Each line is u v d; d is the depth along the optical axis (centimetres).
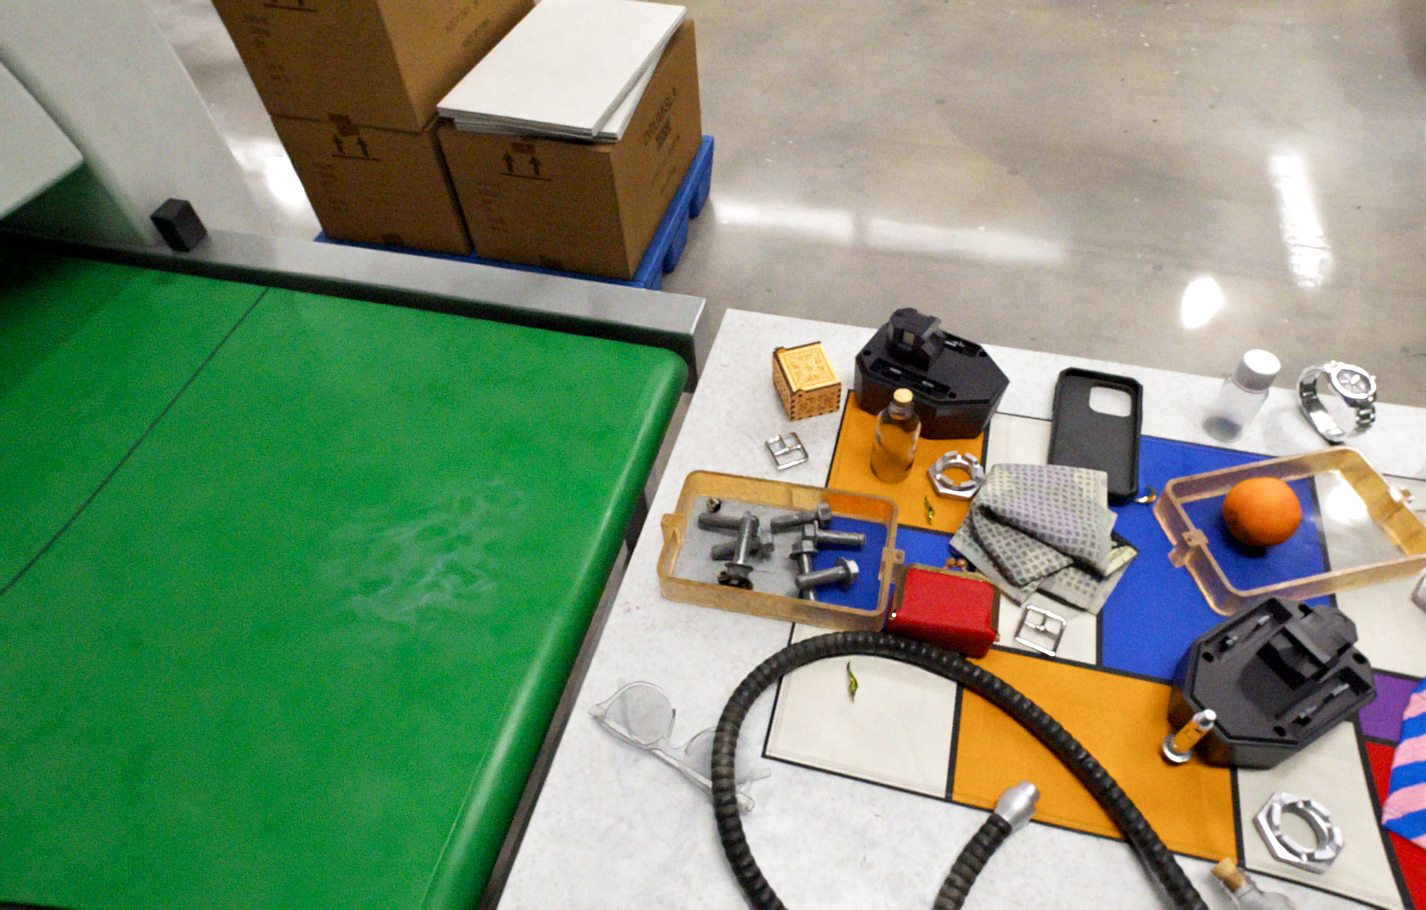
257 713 68.7
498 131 166.4
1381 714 65.1
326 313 97.8
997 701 66.0
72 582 77.1
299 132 175.7
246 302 99.7
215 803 64.4
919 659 68.0
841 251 210.6
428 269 99.9
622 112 165.2
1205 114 241.1
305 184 186.7
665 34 179.7
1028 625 70.4
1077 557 71.1
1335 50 257.6
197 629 73.6
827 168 231.8
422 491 81.7
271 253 103.1
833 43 273.1
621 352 92.1
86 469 85.2
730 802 60.0
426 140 170.2
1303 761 63.2
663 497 80.5
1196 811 61.4
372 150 174.9
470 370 91.3
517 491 81.3
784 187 227.4
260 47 162.4
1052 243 209.0
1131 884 58.8
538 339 93.8
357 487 82.3
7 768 67.0
